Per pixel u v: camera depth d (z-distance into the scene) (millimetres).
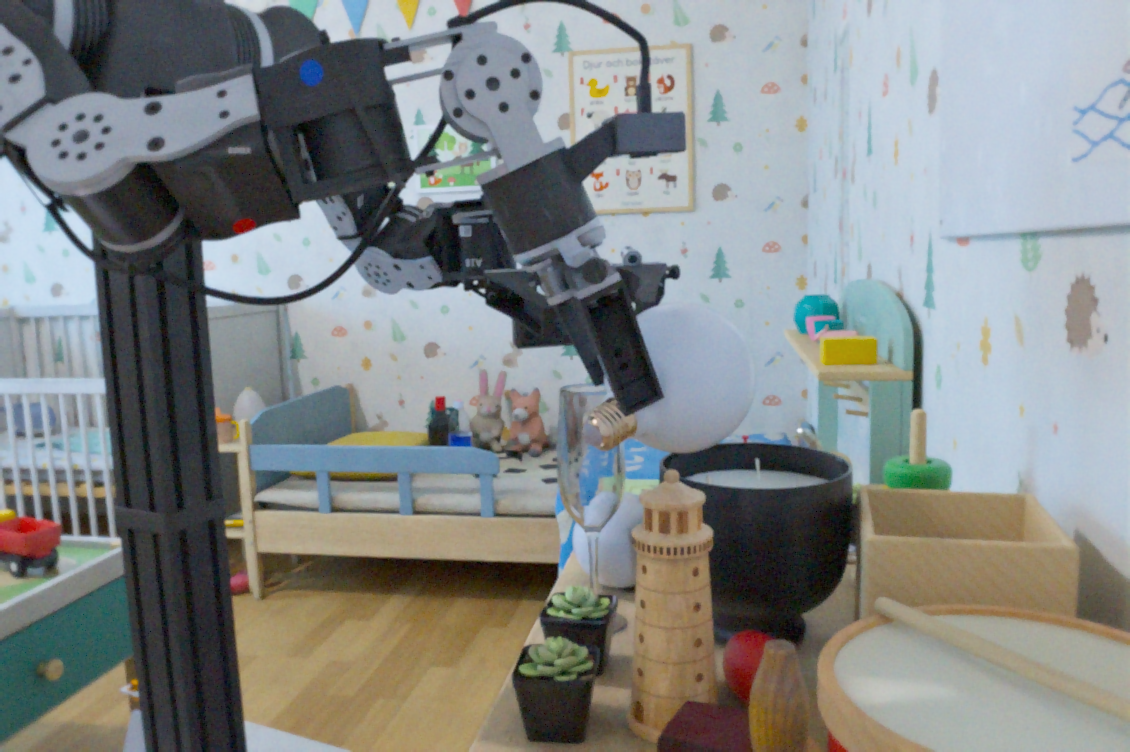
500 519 2464
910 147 1322
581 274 453
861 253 1818
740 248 3023
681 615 584
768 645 378
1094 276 661
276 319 3291
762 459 823
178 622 711
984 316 953
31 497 3601
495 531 2470
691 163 3000
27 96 471
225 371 2947
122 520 720
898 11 1388
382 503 2540
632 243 3085
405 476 2499
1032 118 757
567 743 595
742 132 2971
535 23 3042
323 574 2843
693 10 2945
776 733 369
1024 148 780
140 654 737
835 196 2230
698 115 2989
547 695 586
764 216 2995
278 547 2598
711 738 502
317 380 3363
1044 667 424
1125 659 460
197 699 741
